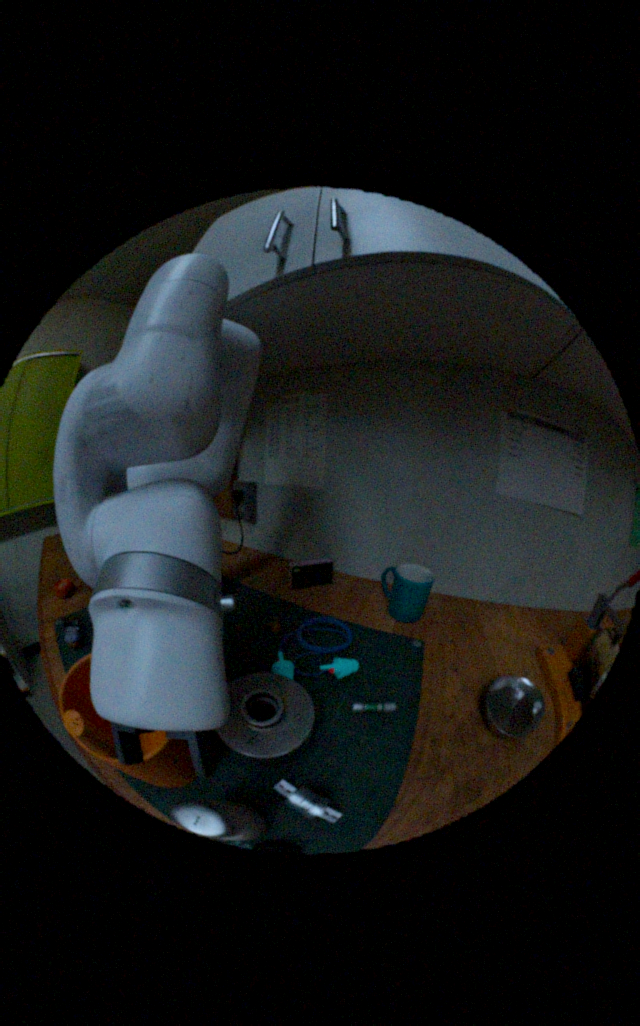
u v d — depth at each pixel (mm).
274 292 197
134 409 83
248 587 462
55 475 70
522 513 331
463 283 110
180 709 51
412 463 433
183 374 92
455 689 200
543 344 126
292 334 320
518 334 147
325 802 72
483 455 355
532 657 199
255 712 168
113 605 65
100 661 51
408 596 344
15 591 420
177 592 79
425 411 392
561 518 276
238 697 162
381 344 328
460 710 164
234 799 73
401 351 340
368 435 464
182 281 69
